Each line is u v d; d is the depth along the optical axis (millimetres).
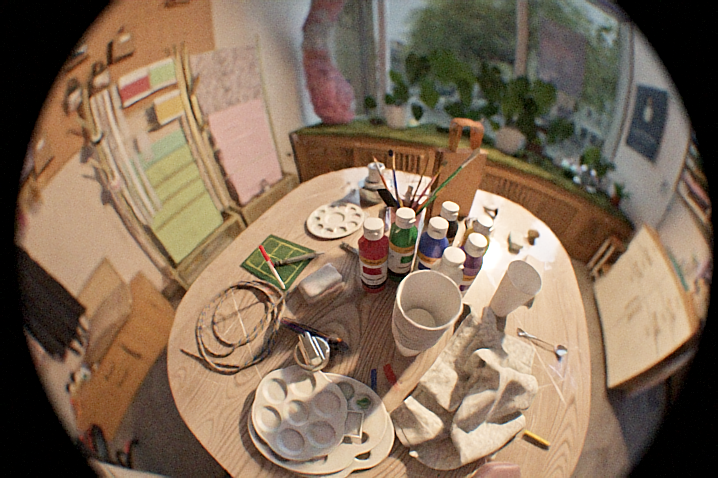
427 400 244
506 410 189
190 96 876
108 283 610
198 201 1242
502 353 250
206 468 382
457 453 158
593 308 893
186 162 1031
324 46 1421
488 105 1369
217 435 181
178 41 478
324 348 289
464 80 1270
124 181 602
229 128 1250
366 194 622
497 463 135
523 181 1241
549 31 565
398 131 1714
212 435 177
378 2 1135
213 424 194
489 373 205
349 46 2174
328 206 627
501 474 108
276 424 206
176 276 1036
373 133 1637
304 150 2117
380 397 258
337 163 2055
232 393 246
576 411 143
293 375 264
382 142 1648
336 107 1792
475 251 267
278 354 311
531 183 1209
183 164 1014
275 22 1070
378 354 312
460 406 195
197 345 303
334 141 1874
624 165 732
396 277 406
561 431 131
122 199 621
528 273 299
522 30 747
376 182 614
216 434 181
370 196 620
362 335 339
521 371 235
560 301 329
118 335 509
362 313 371
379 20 1323
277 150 1830
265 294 393
